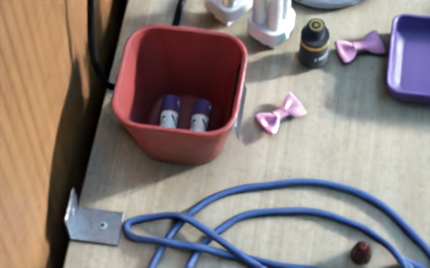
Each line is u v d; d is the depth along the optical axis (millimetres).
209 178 964
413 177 963
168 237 931
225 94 975
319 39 983
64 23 887
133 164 972
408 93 979
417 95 978
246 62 921
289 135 984
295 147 978
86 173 969
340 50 1017
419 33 1029
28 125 819
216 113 990
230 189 952
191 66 969
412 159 971
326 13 1048
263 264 920
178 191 959
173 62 968
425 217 944
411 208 948
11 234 811
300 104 989
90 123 1039
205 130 972
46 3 824
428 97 979
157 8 1053
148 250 932
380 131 985
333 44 1031
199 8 1053
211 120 988
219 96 985
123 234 939
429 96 977
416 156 973
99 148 980
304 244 933
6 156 771
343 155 974
